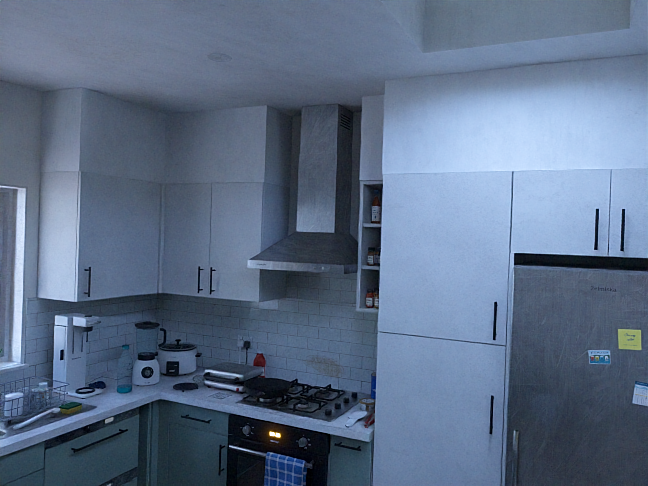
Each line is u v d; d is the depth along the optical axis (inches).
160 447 125.30
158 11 74.61
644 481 79.38
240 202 128.05
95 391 119.52
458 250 96.08
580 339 83.20
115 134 124.24
